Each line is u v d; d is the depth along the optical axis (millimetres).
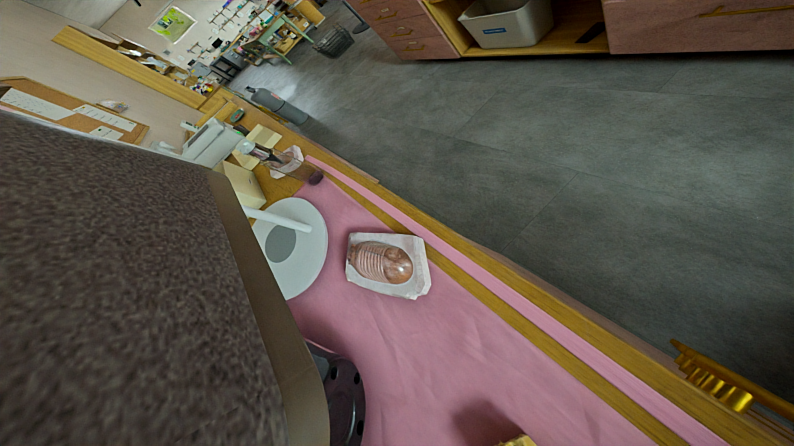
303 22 4460
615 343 160
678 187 689
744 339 507
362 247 283
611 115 893
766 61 737
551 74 1137
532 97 1124
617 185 768
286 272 349
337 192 408
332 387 200
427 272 248
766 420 336
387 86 1924
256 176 629
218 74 7128
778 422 402
